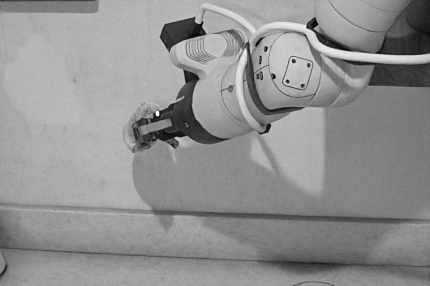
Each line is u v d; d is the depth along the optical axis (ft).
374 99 4.290
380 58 2.942
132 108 4.465
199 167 4.569
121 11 4.242
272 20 4.175
